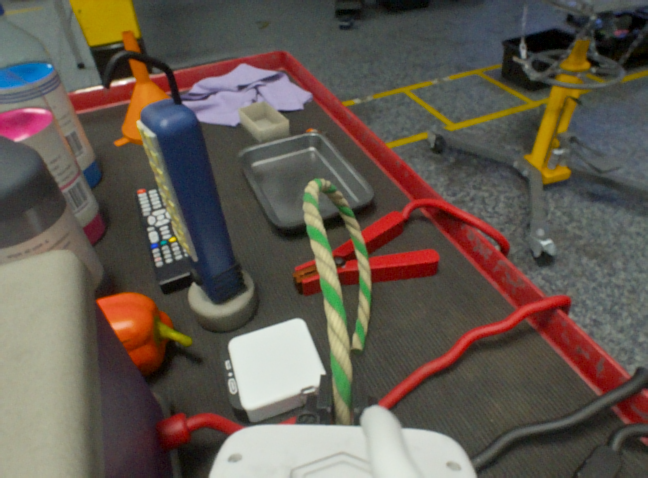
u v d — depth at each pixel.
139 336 0.377
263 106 0.760
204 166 0.341
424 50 3.225
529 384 0.394
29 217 0.365
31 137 0.450
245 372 0.385
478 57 3.083
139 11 4.309
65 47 3.651
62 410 0.184
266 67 0.926
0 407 0.184
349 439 0.180
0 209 0.347
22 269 0.243
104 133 0.770
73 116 0.596
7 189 0.345
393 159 0.614
